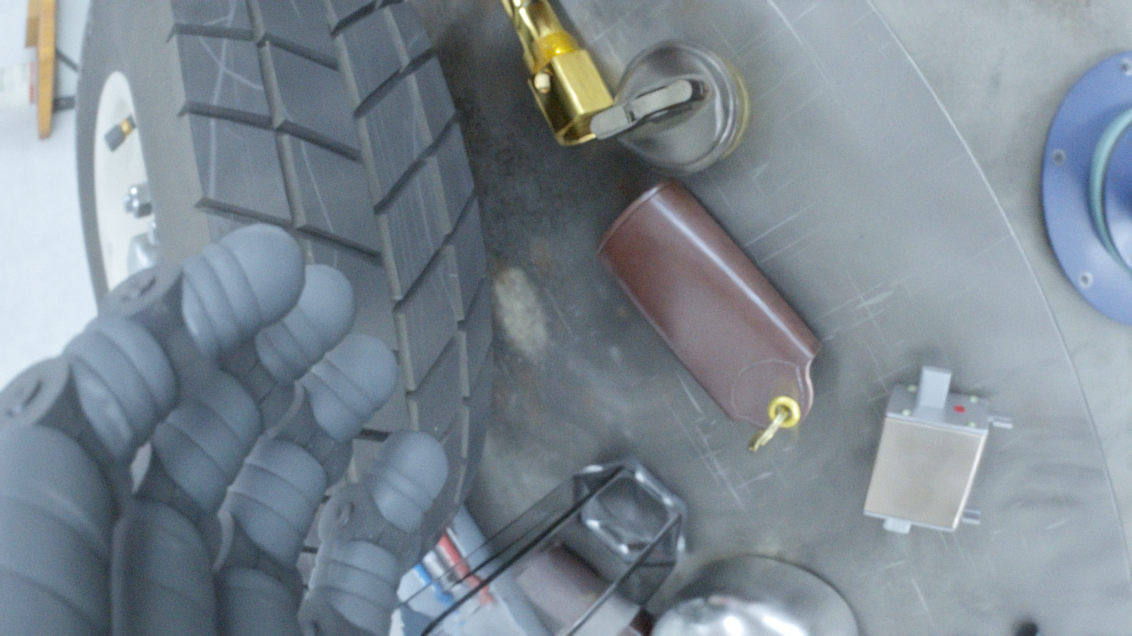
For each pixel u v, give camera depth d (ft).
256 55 0.473
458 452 0.713
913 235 0.738
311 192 0.503
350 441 0.319
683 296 0.833
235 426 0.218
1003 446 0.718
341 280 0.283
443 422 0.665
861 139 0.746
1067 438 0.660
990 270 0.689
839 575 0.905
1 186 1.242
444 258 0.638
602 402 1.082
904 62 0.689
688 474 1.021
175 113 0.445
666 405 1.010
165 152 0.452
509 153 1.060
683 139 0.775
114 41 0.594
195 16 0.445
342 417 0.305
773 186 0.828
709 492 1.006
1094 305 2.660
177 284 0.167
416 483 0.332
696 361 0.855
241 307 0.187
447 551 1.439
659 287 0.846
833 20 0.724
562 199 1.022
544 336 1.117
